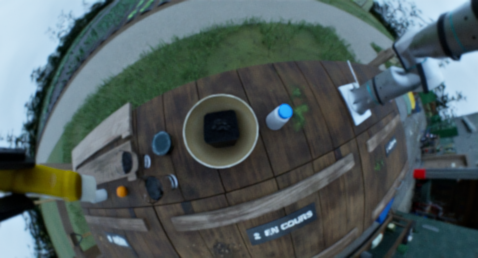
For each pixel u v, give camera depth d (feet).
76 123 3.906
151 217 1.094
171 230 1.085
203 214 1.087
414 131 4.992
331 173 1.178
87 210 0.939
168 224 1.097
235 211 1.103
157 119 1.294
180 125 1.288
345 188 1.210
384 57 1.412
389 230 2.534
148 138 1.255
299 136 1.303
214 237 1.096
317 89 1.414
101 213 0.998
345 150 1.292
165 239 1.049
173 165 1.230
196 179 1.204
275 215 1.159
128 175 1.100
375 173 1.243
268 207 1.115
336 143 1.303
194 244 1.066
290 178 1.227
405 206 3.600
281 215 1.159
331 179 1.167
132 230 1.023
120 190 0.994
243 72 1.413
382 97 0.814
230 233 1.112
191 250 1.045
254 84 1.388
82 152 1.085
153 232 1.054
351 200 1.179
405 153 1.324
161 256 0.981
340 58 4.988
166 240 1.047
